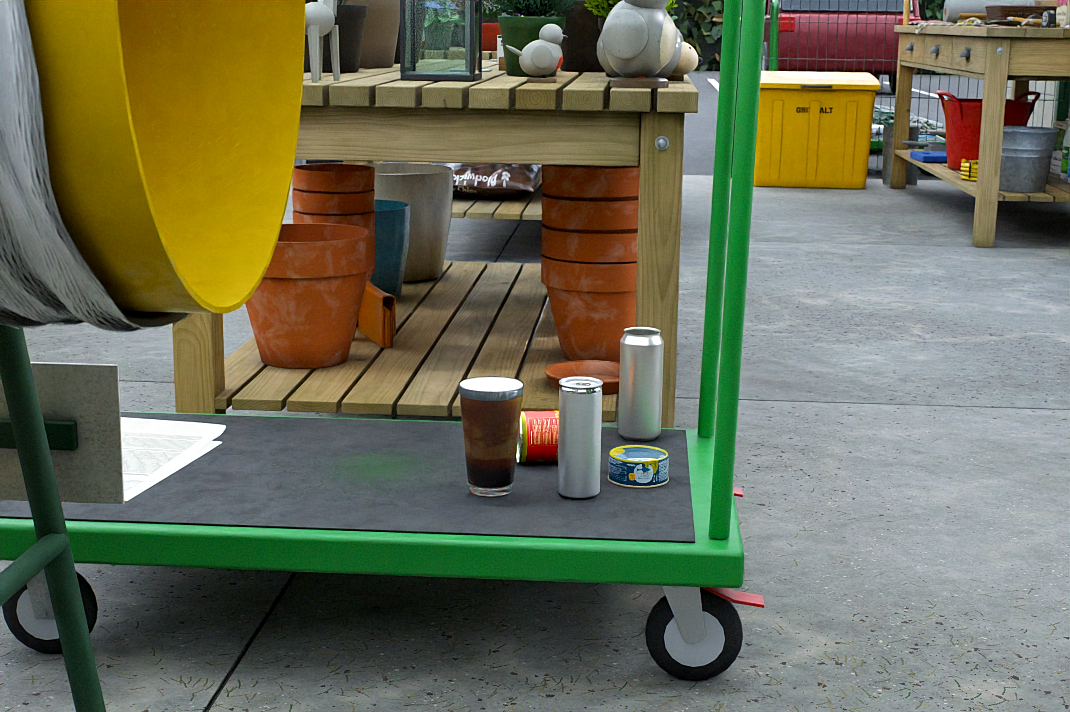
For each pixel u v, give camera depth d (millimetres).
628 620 2163
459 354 2969
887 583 2320
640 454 2145
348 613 2173
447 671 1985
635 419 2326
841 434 3156
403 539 1900
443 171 3885
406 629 2120
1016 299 4739
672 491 2096
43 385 1582
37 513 1546
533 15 2907
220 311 1114
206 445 2283
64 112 906
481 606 2206
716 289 2325
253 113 1349
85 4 877
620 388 2338
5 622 2124
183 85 1359
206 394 2602
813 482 2824
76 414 1586
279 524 1937
